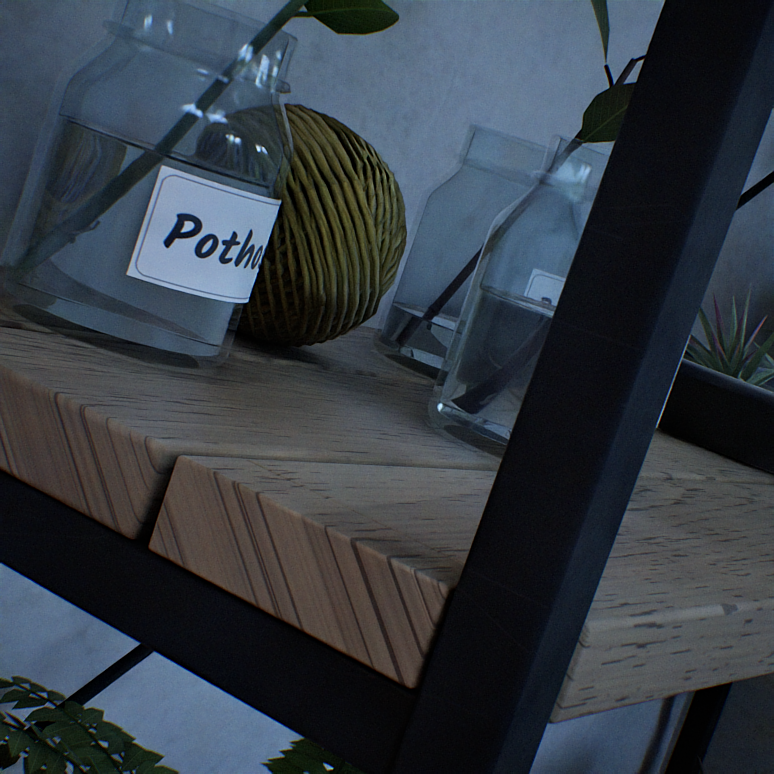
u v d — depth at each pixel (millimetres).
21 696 607
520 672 315
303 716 341
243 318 559
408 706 329
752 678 1349
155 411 396
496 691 317
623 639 349
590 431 311
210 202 449
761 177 1124
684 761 1321
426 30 754
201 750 808
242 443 393
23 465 381
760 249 1167
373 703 333
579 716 344
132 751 615
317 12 478
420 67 760
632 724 1289
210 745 813
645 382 313
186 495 357
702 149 304
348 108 727
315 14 476
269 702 345
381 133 753
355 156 551
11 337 428
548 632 316
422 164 788
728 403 716
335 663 338
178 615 358
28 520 382
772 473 723
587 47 876
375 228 549
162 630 360
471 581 321
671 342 316
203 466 356
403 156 773
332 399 508
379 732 332
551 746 1170
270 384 496
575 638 328
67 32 581
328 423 462
